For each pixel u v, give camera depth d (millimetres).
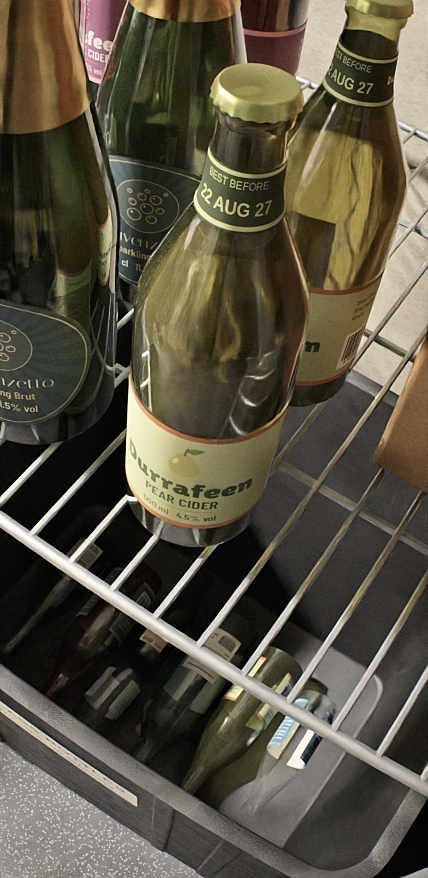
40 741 875
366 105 363
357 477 988
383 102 365
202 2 389
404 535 475
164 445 384
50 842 1129
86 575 437
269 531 1157
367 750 397
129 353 1077
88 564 1243
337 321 452
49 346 412
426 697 872
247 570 1253
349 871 608
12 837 1126
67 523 1336
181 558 1326
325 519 1072
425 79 694
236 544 1224
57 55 311
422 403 438
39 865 1105
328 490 488
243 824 1093
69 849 1127
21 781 1180
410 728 839
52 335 406
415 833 820
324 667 1244
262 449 393
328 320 450
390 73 355
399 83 711
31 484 1168
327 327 454
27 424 459
